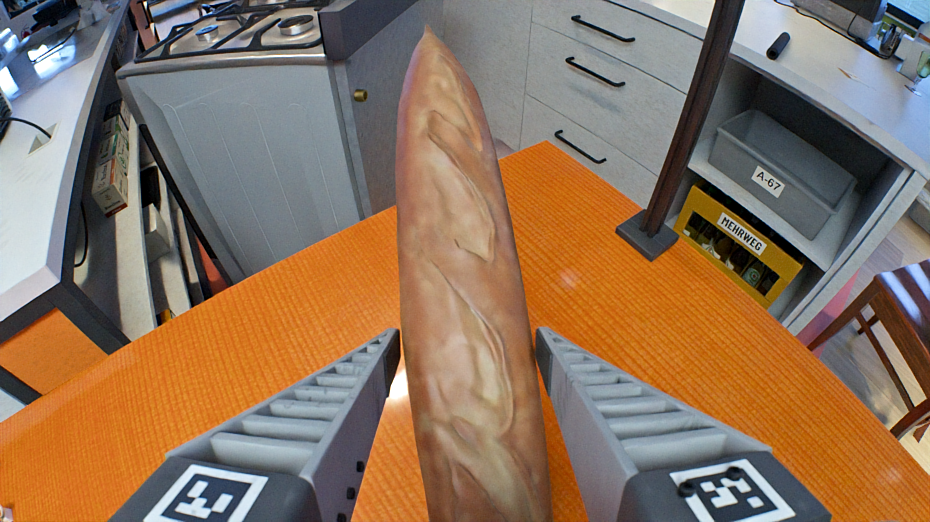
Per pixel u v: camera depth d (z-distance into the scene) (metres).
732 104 1.145
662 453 0.082
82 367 0.425
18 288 0.304
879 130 0.575
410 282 0.172
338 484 0.085
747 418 0.341
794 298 1.140
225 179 0.844
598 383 0.122
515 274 0.175
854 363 1.201
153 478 0.062
